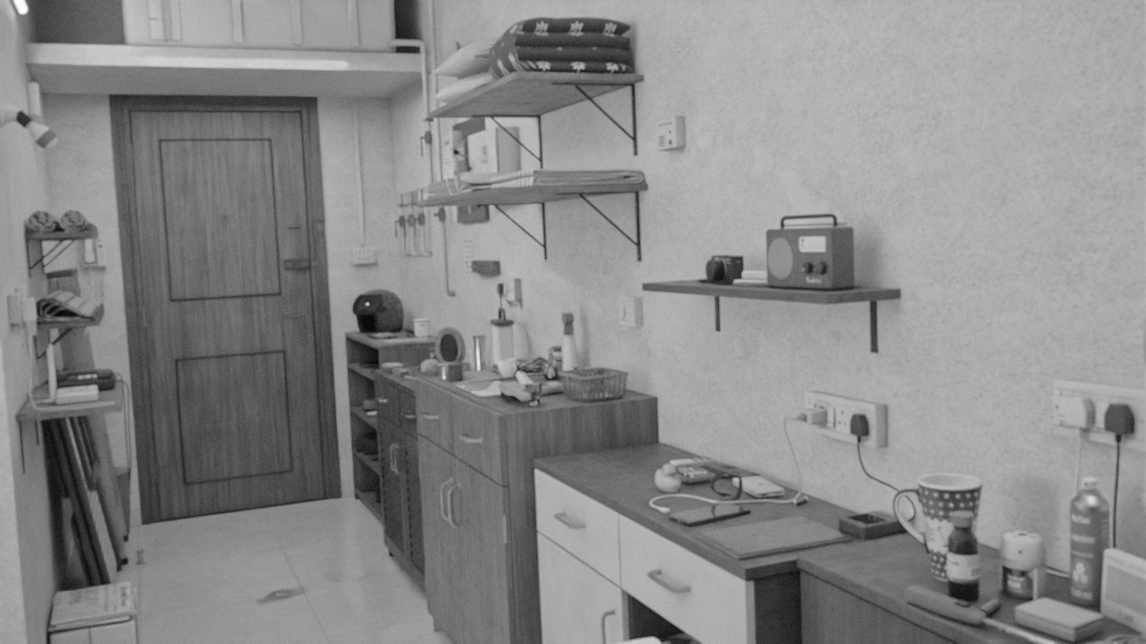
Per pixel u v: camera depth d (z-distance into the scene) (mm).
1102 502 1508
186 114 5244
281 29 4635
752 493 2293
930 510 1639
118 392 3381
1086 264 1595
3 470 2830
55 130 5013
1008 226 1732
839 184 2135
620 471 2582
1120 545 1574
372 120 5600
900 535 1962
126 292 5165
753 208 2435
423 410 3515
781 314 2359
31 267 3706
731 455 2604
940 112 1857
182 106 5228
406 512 4103
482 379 3392
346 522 5148
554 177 2825
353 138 5564
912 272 1953
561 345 3602
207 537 4985
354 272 5609
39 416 3023
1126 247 1529
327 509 5416
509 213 4000
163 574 4444
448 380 3441
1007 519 1779
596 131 3212
